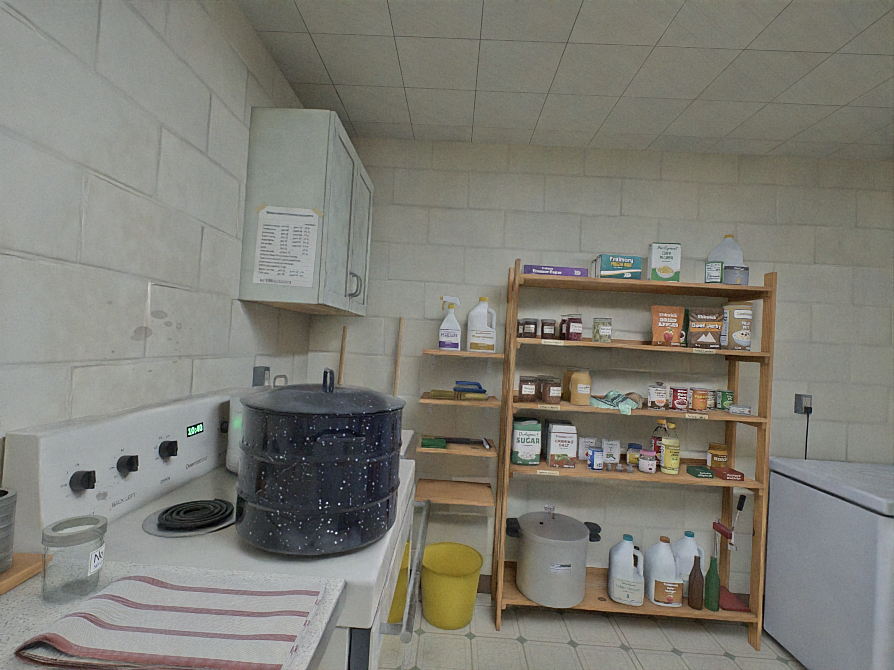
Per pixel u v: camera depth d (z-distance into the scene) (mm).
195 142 1240
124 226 997
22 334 776
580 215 2285
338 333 2304
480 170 2301
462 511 2268
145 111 1046
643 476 1961
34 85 772
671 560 1994
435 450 2004
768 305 1981
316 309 1863
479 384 2221
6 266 742
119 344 1002
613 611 1949
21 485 737
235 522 834
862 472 1866
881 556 1512
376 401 856
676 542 2162
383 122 2148
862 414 2222
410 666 1720
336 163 1589
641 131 2089
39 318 806
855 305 2237
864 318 2231
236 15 1417
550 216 2285
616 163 2281
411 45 1576
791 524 1905
